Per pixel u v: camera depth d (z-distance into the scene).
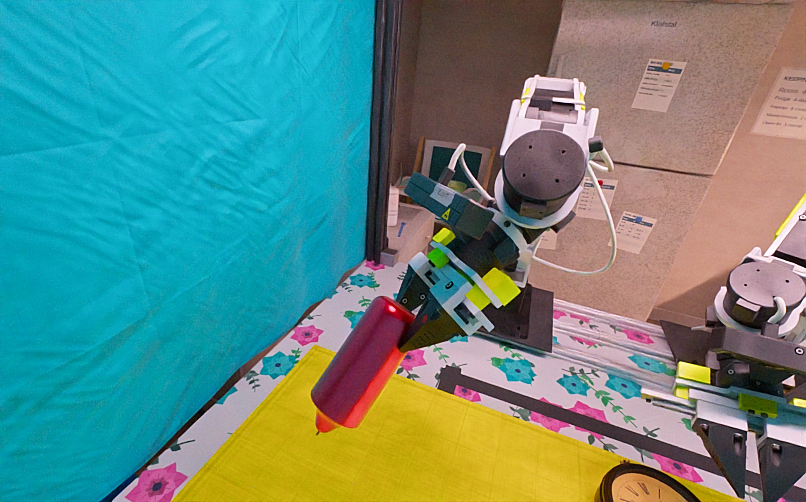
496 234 0.354
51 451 0.371
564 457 0.530
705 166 1.407
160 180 0.412
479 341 0.743
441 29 2.194
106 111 0.344
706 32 1.259
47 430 0.362
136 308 0.417
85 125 0.330
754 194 1.975
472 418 0.577
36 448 0.358
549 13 1.979
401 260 1.416
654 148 1.442
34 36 0.284
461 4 2.107
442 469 0.500
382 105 0.825
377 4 0.739
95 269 0.365
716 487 0.510
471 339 0.747
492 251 0.346
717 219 2.079
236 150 0.505
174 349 0.483
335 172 0.749
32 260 0.315
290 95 0.582
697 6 1.241
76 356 0.367
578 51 1.406
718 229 2.096
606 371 0.689
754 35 1.220
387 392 0.609
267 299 0.644
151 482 0.456
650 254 1.600
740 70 1.266
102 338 0.387
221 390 1.417
